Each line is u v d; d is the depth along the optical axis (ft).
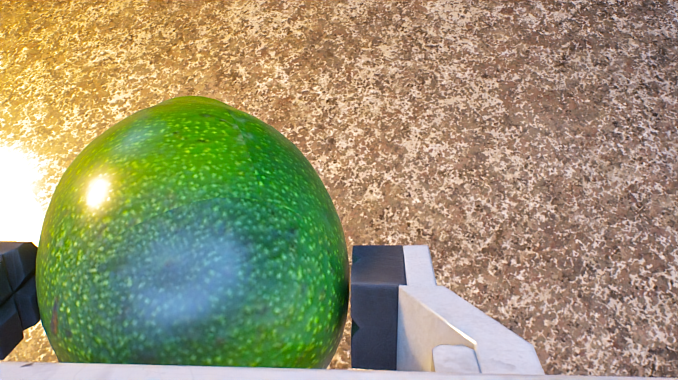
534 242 1.408
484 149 1.567
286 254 0.310
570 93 1.656
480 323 0.265
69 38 1.905
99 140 0.369
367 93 1.700
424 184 1.517
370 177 1.539
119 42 1.881
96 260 0.295
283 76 1.757
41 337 1.349
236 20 1.906
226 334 0.287
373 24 1.858
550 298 1.329
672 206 1.440
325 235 0.346
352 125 1.638
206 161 0.325
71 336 0.296
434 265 1.390
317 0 1.937
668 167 1.503
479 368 0.234
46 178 1.598
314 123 1.650
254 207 0.314
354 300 0.310
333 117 1.658
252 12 1.923
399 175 1.537
